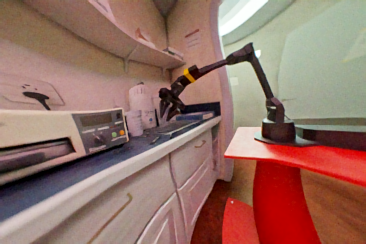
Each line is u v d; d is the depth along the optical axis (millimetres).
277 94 1600
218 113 1067
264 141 351
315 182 993
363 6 1224
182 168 491
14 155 219
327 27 1277
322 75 1299
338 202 870
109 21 488
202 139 692
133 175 268
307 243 369
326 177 1064
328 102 1312
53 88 490
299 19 1423
